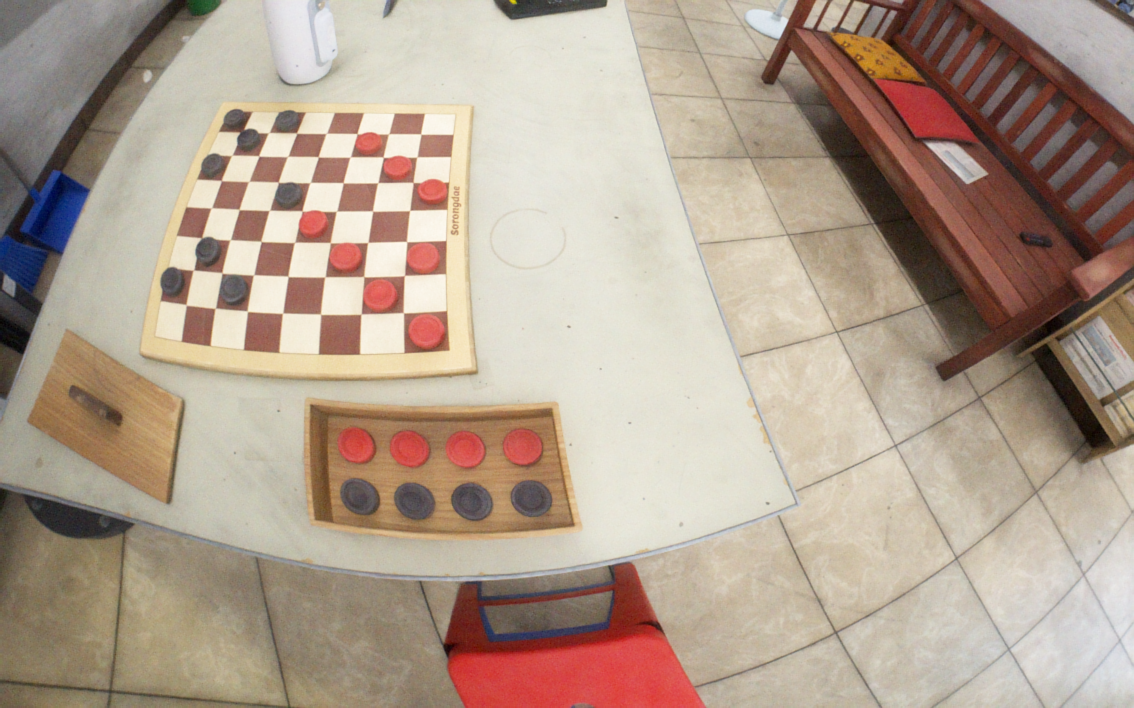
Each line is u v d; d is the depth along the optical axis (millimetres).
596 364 347
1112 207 1414
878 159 1598
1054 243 1441
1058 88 1588
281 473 139
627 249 459
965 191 1501
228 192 267
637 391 341
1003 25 1800
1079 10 1561
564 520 227
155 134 238
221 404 141
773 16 2901
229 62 373
